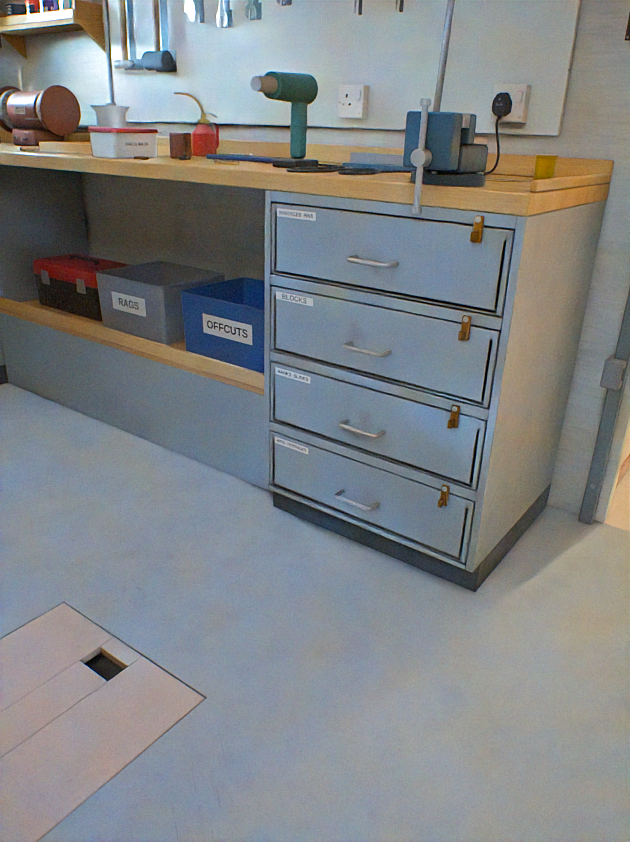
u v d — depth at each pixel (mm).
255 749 1156
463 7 1662
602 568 1681
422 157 1220
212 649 1375
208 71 2191
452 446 1443
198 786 1086
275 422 1746
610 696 1292
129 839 999
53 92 2427
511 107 1636
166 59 2226
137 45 2339
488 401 1360
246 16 2007
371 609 1509
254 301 2289
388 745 1173
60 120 2478
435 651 1392
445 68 1641
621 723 1232
